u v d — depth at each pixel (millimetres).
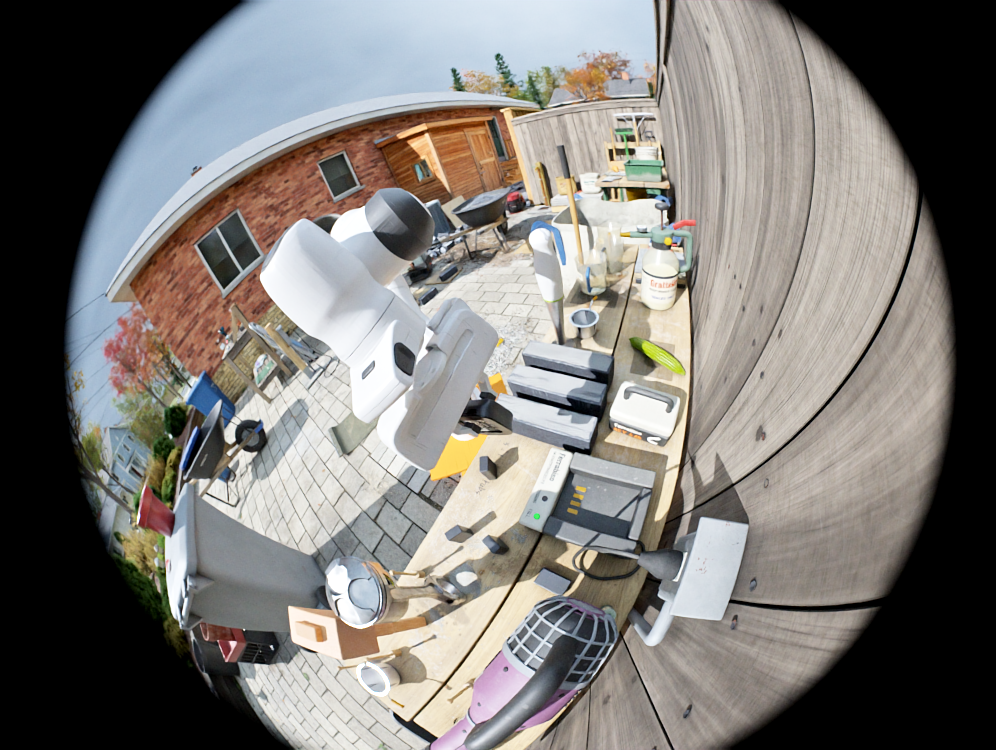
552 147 3338
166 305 1395
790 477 106
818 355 101
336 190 4680
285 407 2171
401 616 196
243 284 2793
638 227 622
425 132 3719
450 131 4170
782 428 143
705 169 472
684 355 618
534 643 177
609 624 190
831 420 74
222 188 1708
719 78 149
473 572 401
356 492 1280
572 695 114
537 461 549
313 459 1544
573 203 1209
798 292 134
